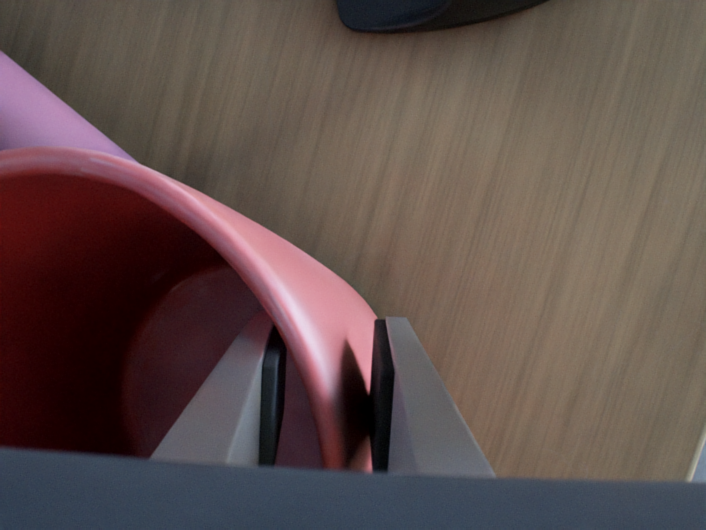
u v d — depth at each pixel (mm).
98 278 224
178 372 247
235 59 251
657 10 221
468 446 105
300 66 246
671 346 222
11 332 211
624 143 224
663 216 222
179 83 255
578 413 228
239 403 115
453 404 120
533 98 230
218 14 252
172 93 256
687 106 220
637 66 223
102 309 236
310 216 245
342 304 188
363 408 164
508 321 232
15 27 270
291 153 247
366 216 241
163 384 249
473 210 234
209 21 252
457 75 235
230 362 133
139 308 247
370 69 241
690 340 220
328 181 244
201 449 99
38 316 217
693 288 220
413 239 238
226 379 125
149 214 188
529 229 230
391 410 140
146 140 258
